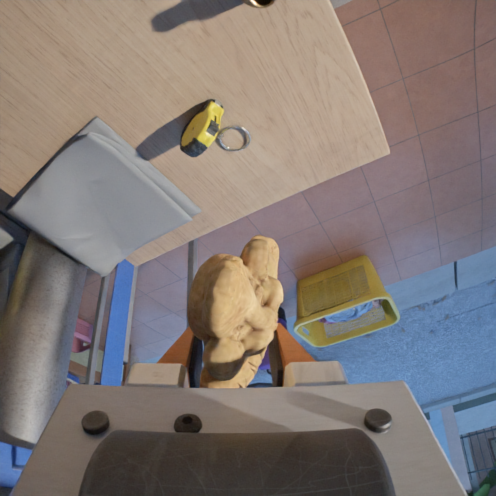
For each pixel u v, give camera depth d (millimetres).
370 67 1127
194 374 114
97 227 423
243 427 72
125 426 73
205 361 99
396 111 1273
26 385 357
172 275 2208
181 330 2820
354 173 1558
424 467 57
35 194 365
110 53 257
